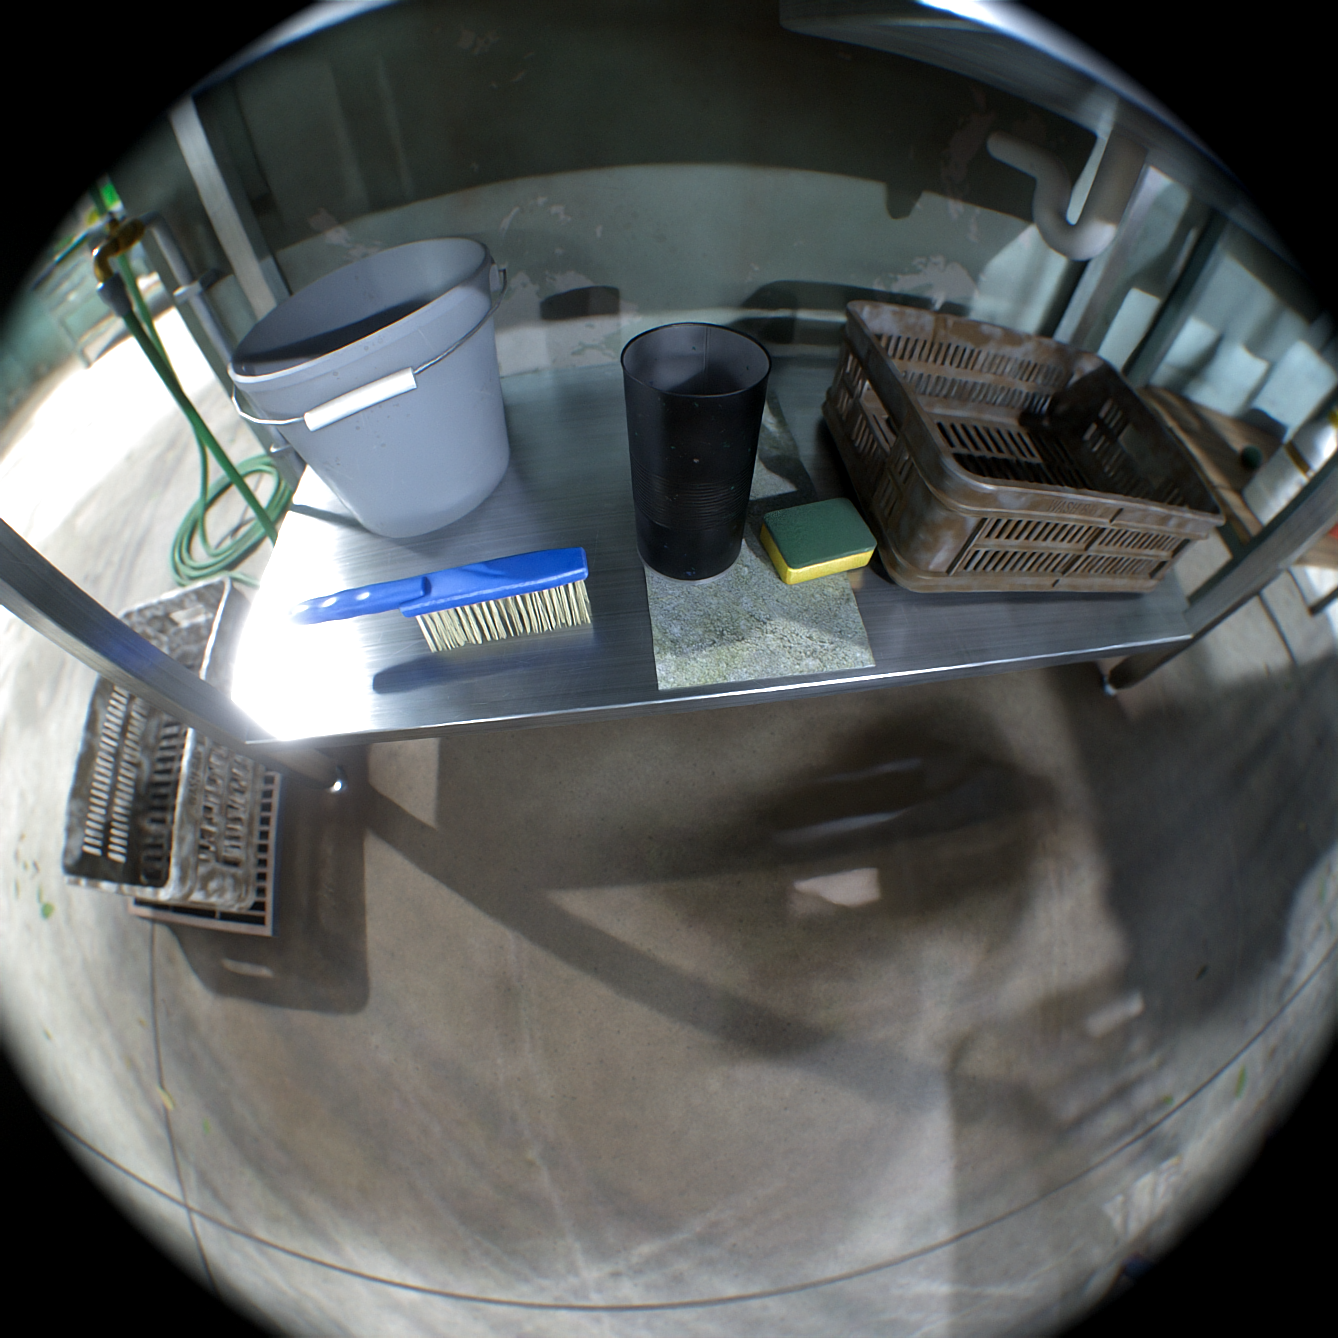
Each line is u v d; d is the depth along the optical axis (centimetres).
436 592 39.5
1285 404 56.6
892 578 45.7
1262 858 49.6
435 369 34.9
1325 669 65.5
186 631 59.6
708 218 47.1
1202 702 62.6
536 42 24.9
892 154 37.8
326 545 50.3
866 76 28.9
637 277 53.9
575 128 35.1
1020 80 14.1
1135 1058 40.6
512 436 56.5
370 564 48.8
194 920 48.3
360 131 29.0
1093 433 52.1
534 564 40.7
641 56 28.0
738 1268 34.4
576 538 49.4
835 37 19.7
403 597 39.0
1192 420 59.2
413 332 30.6
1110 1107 38.1
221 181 24.4
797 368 62.7
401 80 25.2
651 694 42.4
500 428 48.9
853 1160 40.2
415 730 41.7
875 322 46.4
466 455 45.1
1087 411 52.1
